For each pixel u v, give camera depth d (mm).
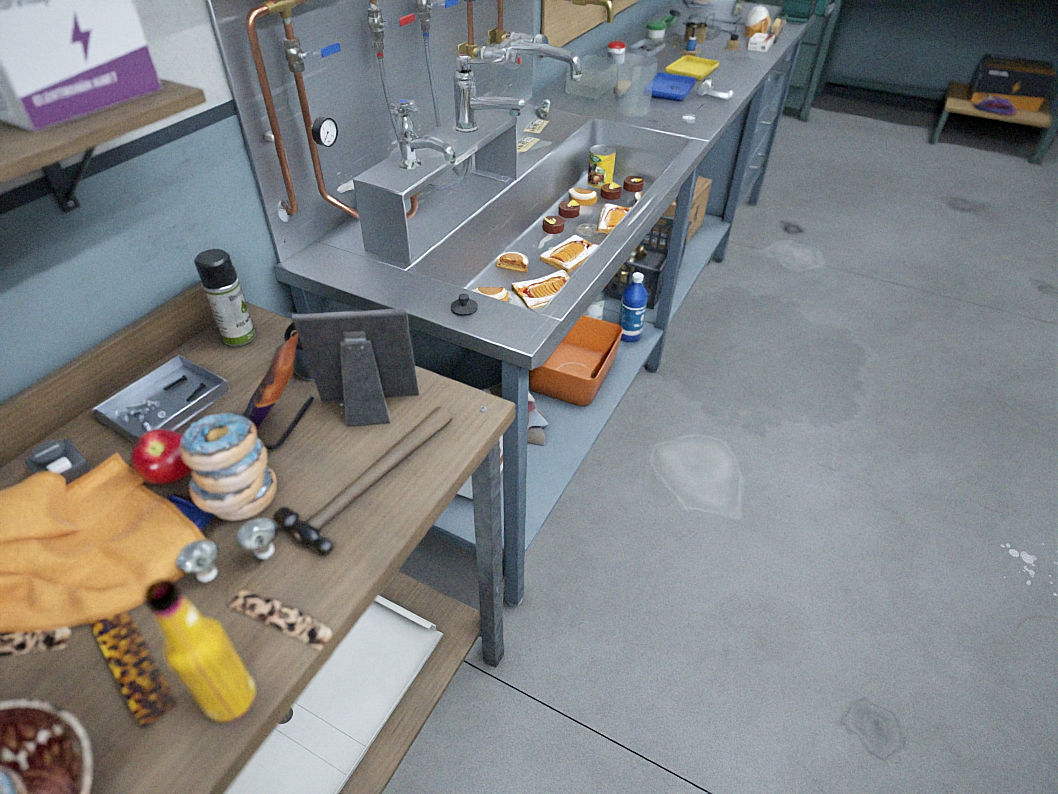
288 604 842
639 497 2093
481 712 1607
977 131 4327
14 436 998
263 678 773
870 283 3005
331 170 1422
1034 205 3584
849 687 1667
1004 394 2475
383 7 1400
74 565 858
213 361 1182
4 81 728
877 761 1543
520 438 1361
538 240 1774
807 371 2552
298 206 1371
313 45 1269
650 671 1688
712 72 2318
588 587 1858
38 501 882
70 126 774
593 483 2131
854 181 3763
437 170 1356
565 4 2098
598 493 2101
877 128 4338
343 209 1400
